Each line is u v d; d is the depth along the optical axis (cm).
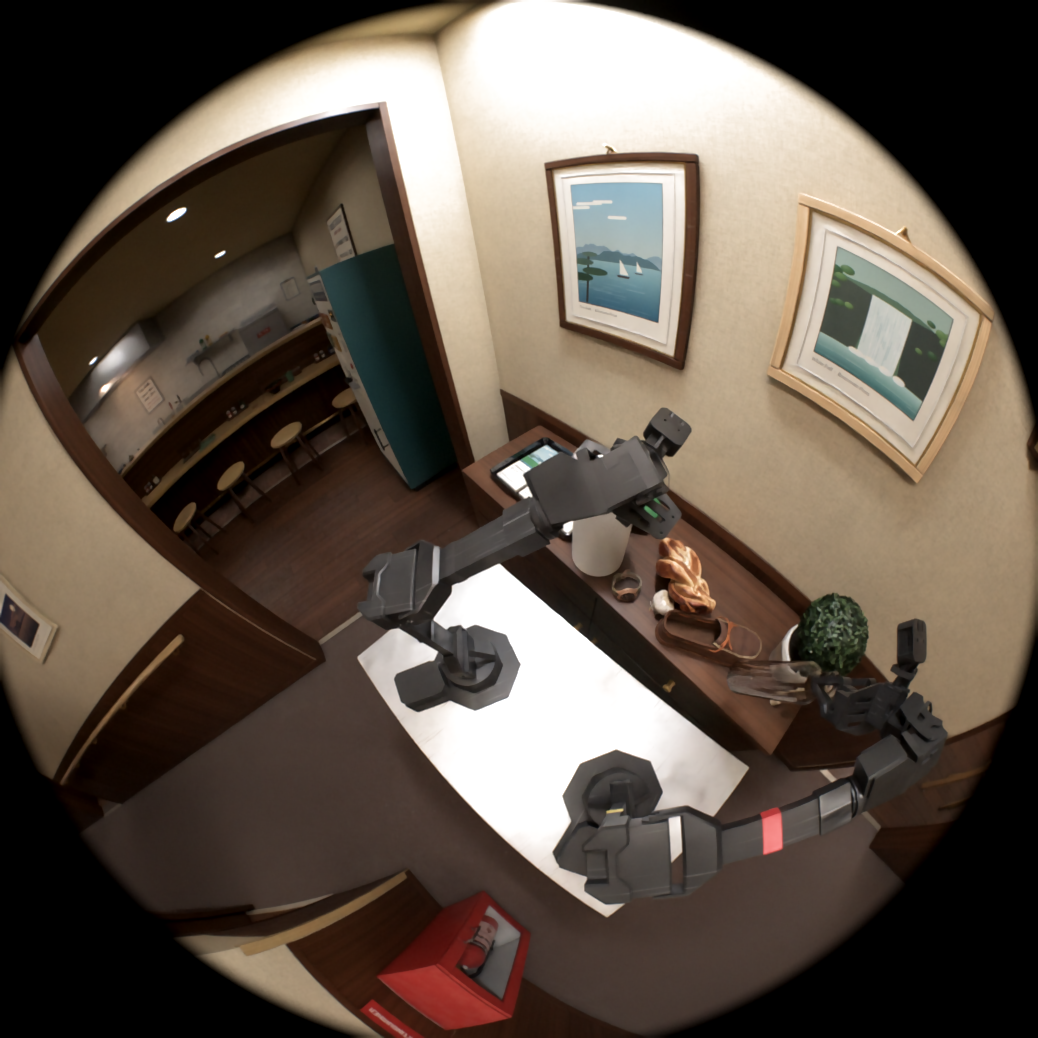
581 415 99.9
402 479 237.8
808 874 43.9
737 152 17.2
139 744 75.6
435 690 67.2
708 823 17.4
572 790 54.0
